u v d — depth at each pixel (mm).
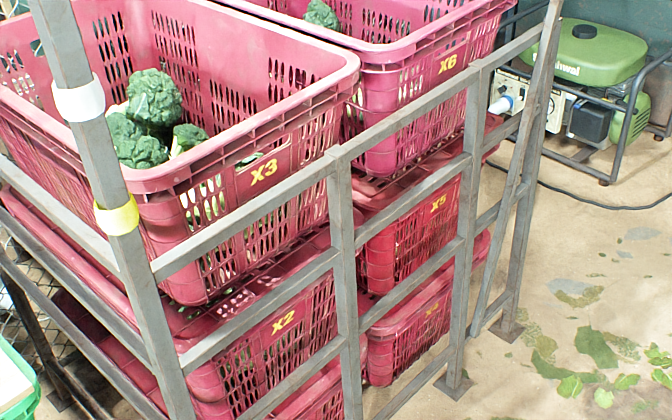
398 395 1589
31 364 1817
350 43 1157
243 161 1108
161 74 1415
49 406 1829
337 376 1439
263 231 1146
